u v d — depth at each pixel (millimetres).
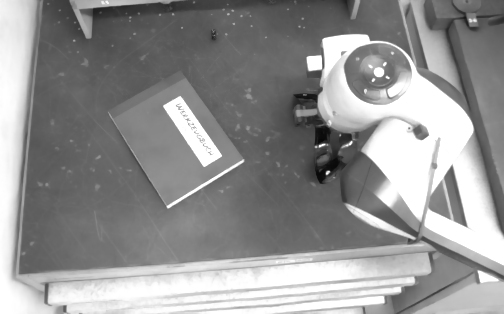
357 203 605
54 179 918
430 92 584
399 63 565
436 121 587
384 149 602
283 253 865
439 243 589
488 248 580
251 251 866
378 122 672
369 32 1033
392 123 613
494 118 1131
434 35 1271
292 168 923
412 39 1350
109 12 1058
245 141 944
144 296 894
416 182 590
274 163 927
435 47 1257
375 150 609
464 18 1241
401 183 587
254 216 889
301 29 1037
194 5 1062
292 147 938
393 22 1043
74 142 946
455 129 595
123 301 988
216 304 1082
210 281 902
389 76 564
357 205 606
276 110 967
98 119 963
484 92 1157
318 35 1031
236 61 1009
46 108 973
